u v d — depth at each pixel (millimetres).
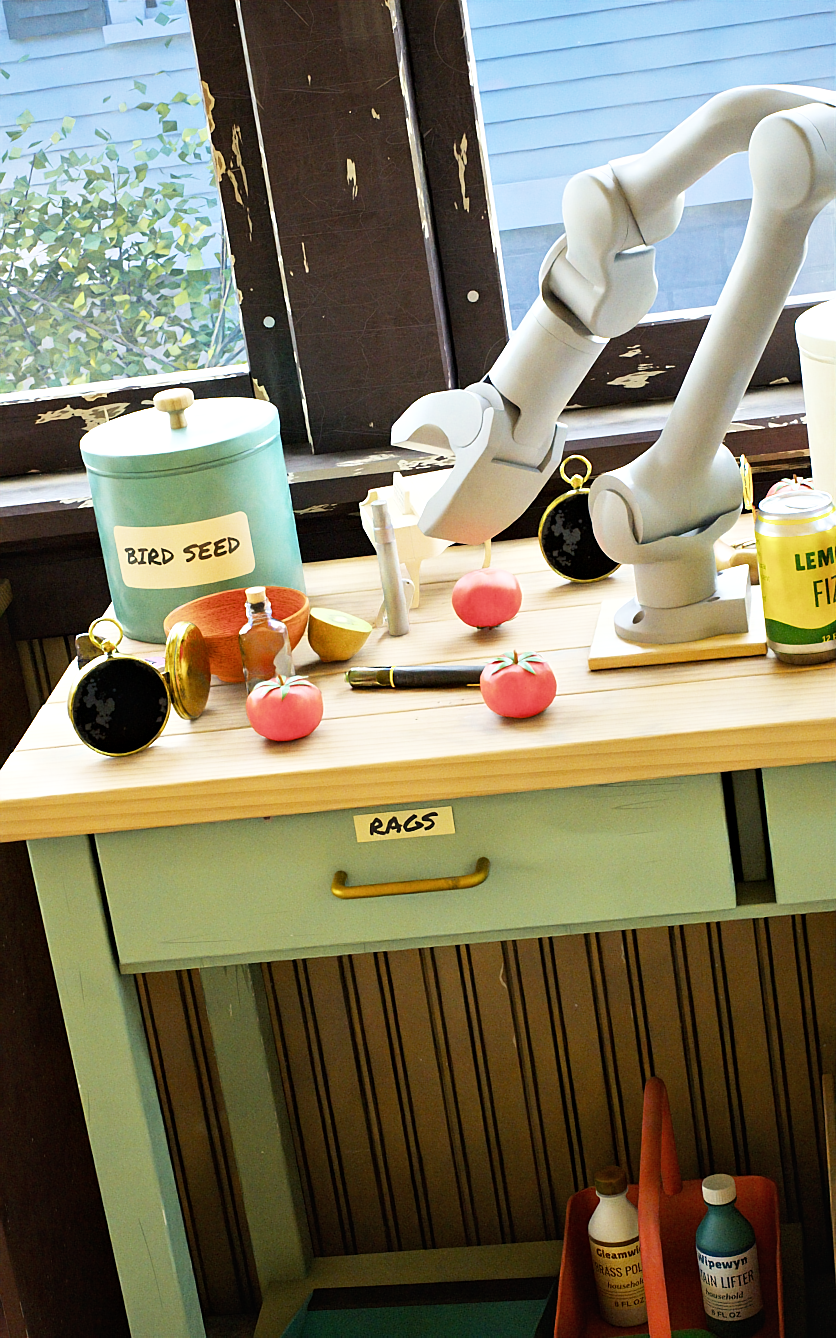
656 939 2738
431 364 2559
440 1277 2726
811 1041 2760
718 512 2178
